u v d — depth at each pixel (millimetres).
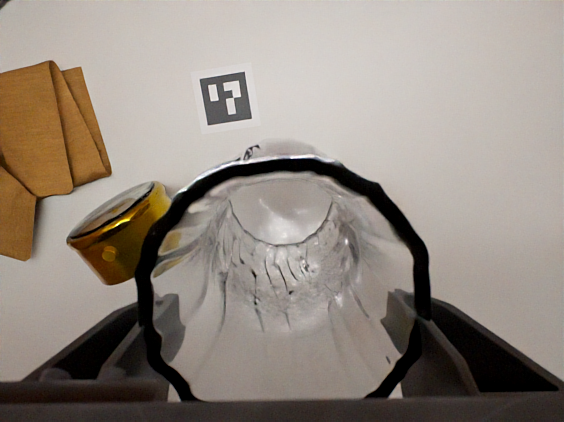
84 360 96
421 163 351
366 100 342
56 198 373
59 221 377
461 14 325
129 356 84
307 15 330
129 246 291
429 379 88
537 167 347
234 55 339
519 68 331
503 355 90
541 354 383
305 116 347
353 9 328
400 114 343
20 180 352
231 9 332
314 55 337
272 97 345
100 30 340
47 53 346
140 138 358
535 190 351
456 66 333
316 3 328
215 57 341
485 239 362
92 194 370
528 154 345
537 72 331
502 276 369
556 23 323
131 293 389
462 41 329
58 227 379
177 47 340
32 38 344
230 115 350
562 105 336
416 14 326
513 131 342
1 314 401
